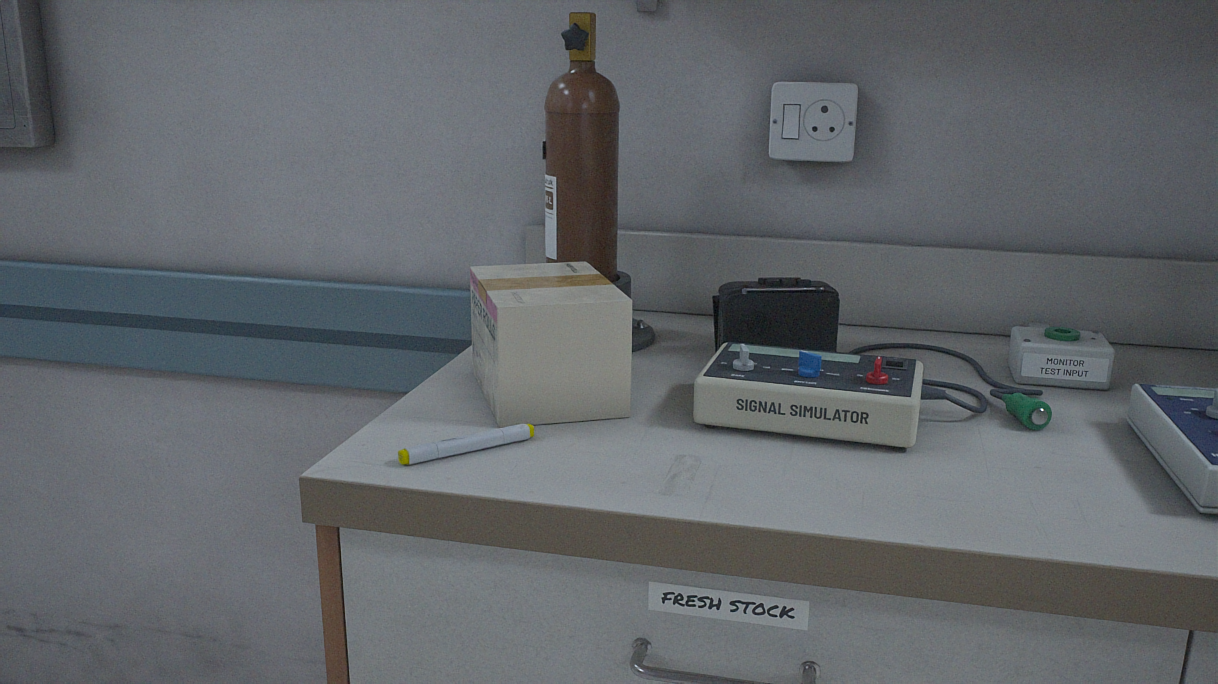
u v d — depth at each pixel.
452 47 1.340
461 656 0.875
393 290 1.427
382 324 1.443
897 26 1.210
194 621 1.689
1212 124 1.160
